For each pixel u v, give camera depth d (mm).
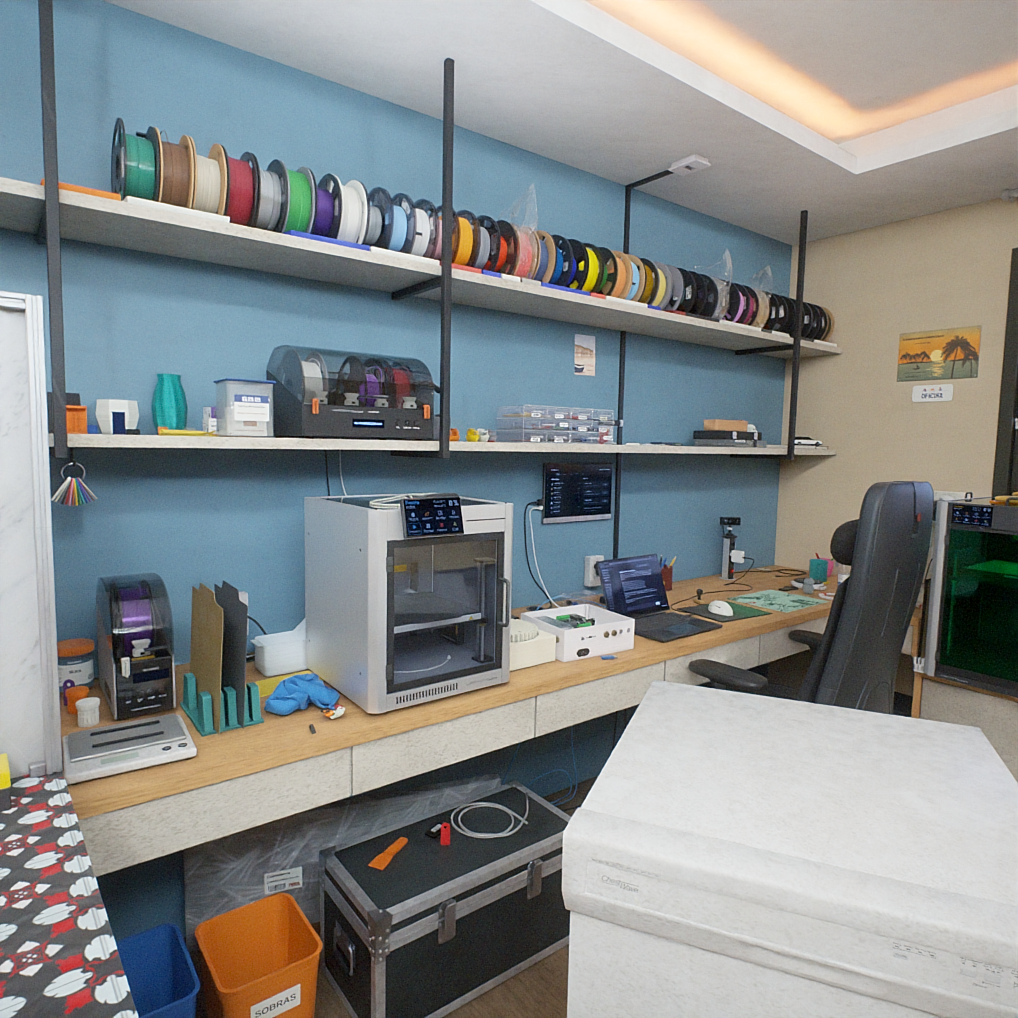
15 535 962
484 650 1775
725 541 3105
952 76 2181
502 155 2290
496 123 2155
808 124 2532
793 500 3433
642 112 2063
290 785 1345
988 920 740
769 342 2910
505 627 1633
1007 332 2672
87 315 1612
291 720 1458
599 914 903
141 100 1640
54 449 1341
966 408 2806
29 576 976
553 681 1748
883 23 1918
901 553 1812
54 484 1600
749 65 2148
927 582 2397
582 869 892
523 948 1767
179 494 1768
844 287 3186
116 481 1678
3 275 1509
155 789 1187
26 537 970
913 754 1141
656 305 2506
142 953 1474
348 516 1516
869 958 768
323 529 1634
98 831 1144
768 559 3494
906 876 813
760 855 853
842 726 1252
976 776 1067
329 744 1381
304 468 1966
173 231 1501
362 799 1978
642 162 2429
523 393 2431
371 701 1470
